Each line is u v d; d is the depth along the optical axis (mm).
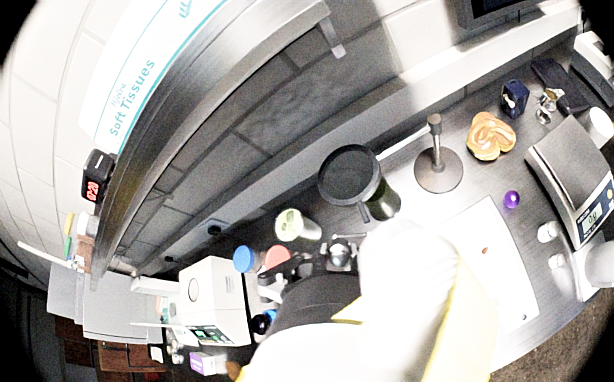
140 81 136
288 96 415
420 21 297
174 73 101
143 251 865
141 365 1869
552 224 220
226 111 407
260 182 550
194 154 477
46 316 2490
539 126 314
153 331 907
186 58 96
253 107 418
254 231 787
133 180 160
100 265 315
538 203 286
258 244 749
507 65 384
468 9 201
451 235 390
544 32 205
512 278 268
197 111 190
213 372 612
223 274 663
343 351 52
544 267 232
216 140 464
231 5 78
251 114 430
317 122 492
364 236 533
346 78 403
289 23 141
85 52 174
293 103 432
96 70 107
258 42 102
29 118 164
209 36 90
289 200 742
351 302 81
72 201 436
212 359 647
